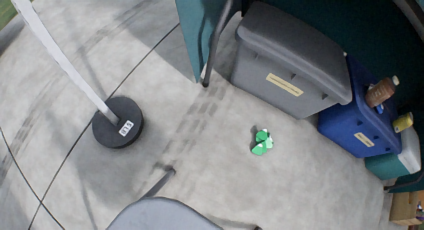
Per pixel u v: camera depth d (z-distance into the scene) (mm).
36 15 167
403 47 309
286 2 721
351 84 421
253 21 517
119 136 574
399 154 292
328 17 617
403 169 282
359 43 570
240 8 839
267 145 593
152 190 399
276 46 458
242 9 927
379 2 303
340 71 437
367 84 399
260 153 586
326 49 483
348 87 396
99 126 588
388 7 270
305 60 437
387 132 321
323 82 395
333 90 385
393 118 348
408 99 418
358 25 505
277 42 465
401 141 288
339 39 658
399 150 271
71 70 305
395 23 284
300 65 419
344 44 654
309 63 433
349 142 522
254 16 535
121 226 118
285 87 545
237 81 691
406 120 240
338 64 450
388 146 316
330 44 511
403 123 257
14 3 117
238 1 756
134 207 127
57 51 248
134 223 120
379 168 440
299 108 590
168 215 126
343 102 384
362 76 439
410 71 326
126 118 607
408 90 394
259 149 586
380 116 351
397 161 308
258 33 479
